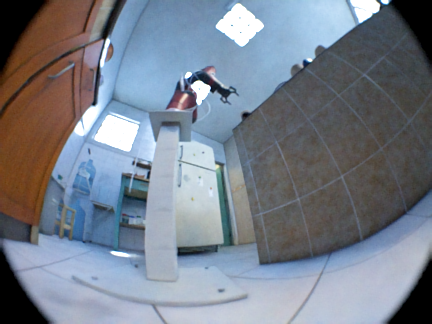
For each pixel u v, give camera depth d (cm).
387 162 19.7
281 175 56.8
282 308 11.2
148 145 231.7
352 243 23.4
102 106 177.9
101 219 122.0
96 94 52.4
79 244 55.4
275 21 131.4
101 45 30.3
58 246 24.0
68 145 95.9
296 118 56.8
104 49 34.2
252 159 74.0
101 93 149.2
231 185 316.9
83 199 114.8
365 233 20.8
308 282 16.9
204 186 177.5
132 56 158.6
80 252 35.8
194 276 37.4
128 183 132.1
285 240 45.1
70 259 19.7
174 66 195.7
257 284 25.7
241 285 27.3
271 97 73.3
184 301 16.9
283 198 52.7
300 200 46.2
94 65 35.2
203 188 174.7
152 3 89.7
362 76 27.7
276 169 59.9
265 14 122.7
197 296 19.9
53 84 15.0
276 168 60.0
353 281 7.8
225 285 26.5
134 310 10.4
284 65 204.8
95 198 128.7
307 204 43.2
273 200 56.4
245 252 103.6
